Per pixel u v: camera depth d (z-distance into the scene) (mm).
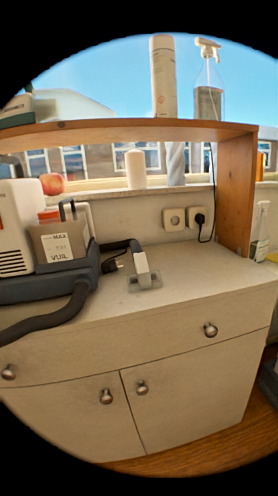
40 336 360
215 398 637
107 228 716
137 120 399
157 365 486
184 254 680
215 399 640
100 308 417
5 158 378
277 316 1218
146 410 551
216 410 677
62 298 457
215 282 496
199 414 652
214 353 535
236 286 474
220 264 593
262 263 810
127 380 477
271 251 927
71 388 436
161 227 775
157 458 722
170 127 429
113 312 403
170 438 672
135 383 490
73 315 372
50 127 355
